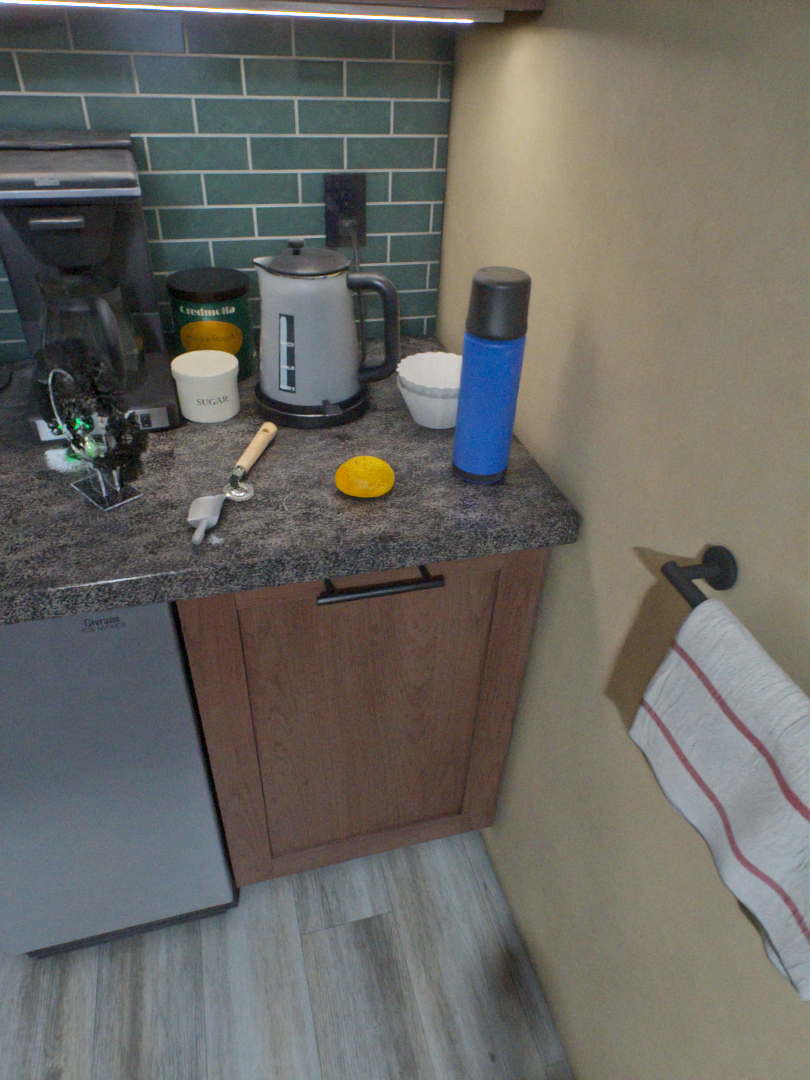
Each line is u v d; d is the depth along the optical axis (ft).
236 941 4.407
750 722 1.783
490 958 4.387
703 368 2.121
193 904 4.127
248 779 3.695
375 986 4.237
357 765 3.923
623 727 2.870
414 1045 4.006
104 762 3.208
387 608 3.254
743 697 1.799
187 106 3.441
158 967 4.272
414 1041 4.022
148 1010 4.091
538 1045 4.030
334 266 3.162
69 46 3.190
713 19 1.899
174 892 3.998
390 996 4.198
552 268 2.933
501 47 3.112
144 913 4.045
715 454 2.120
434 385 3.651
